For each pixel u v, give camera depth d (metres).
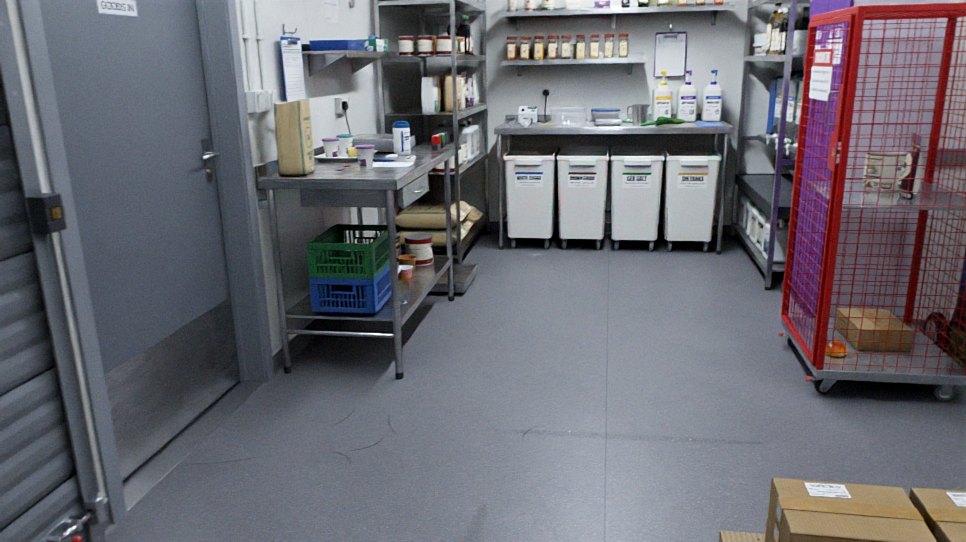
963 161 3.343
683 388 3.167
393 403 3.080
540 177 5.353
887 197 2.983
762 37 4.983
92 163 2.326
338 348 3.689
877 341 3.164
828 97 2.776
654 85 5.626
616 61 5.358
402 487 2.469
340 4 4.093
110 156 2.409
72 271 2.076
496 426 2.869
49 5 2.130
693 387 3.174
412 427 2.874
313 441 2.782
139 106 2.551
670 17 5.477
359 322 4.055
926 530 1.604
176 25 2.754
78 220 2.272
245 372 3.303
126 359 2.519
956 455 2.598
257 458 2.669
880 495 1.735
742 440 2.728
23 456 1.818
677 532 2.206
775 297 4.337
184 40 2.808
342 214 4.216
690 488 2.430
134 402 2.567
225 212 3.098
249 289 3.192
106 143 2.389
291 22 3.475
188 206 2.866
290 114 3.095
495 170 6.007
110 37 2.393
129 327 2.530
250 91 3.048
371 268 3.269
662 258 5.231
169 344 2.764
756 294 4.399
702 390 3.144
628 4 5.256
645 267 5.014
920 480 2.450
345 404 3.080
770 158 5.634
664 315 4.070
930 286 3.537
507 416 2.948
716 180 5.167
